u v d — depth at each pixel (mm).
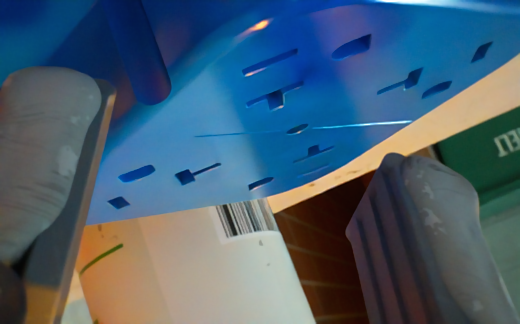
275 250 239
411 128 380
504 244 3304
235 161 142
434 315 85
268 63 106
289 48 102
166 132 115
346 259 2015
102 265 230
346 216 2433
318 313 1377
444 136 424
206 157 133
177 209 159
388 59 121
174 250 223
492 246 3316
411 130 384
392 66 125
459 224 97
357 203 2967
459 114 389
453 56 132
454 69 139
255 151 141
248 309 222
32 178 79
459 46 128
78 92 93
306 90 120
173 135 117
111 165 119
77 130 88
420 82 139
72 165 84
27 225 74
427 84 141
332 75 118
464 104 374
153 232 225
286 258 244
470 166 2916
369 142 166
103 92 97
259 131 131
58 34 115
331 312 1499
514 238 3298
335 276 1730
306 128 139
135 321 223
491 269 94
